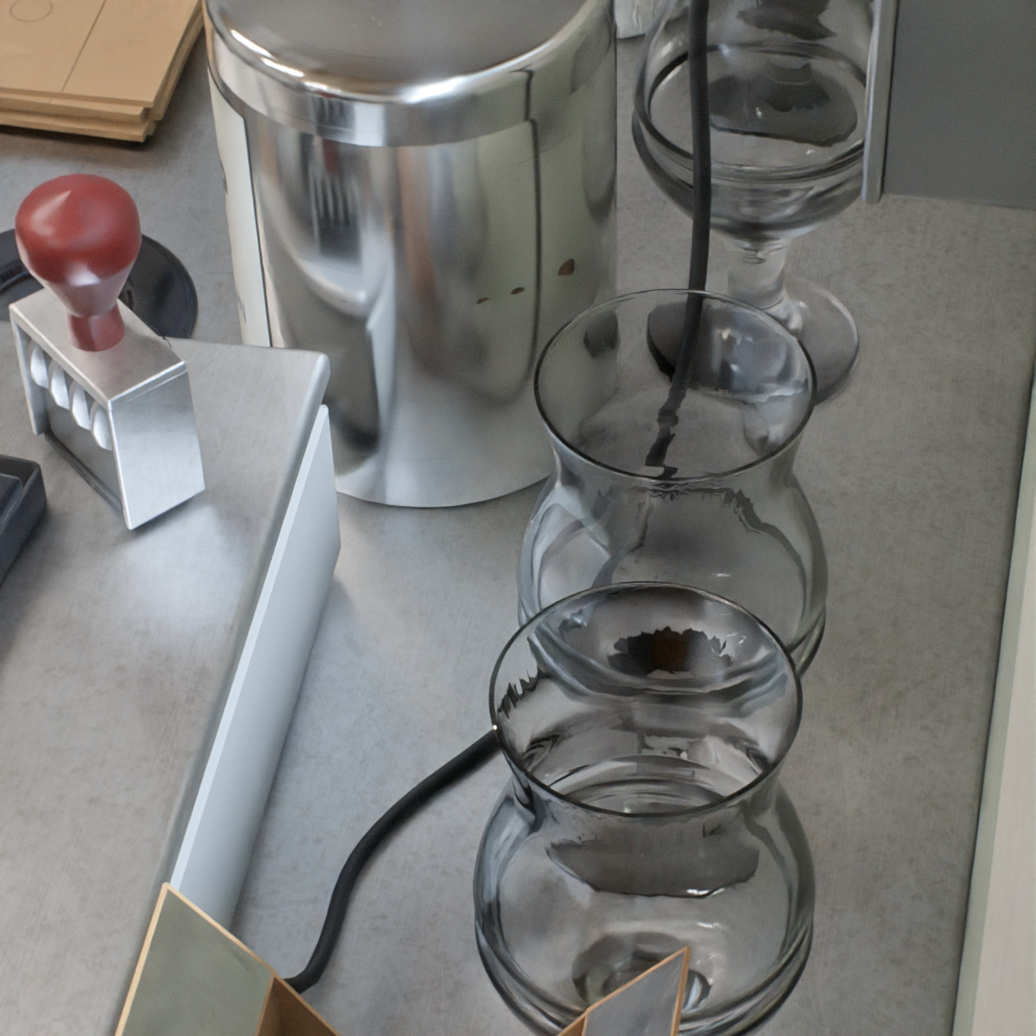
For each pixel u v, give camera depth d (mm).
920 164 784
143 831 759
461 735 890
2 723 786
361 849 855
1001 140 773
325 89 841
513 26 856
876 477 963
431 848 861
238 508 841
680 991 534
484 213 873
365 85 839
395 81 839
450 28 856
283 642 863
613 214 931
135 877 749
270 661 848
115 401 797
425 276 886
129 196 787
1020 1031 215
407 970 830
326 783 879
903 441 975
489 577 936
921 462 968
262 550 830
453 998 823
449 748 887
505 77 843
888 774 876
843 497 957
